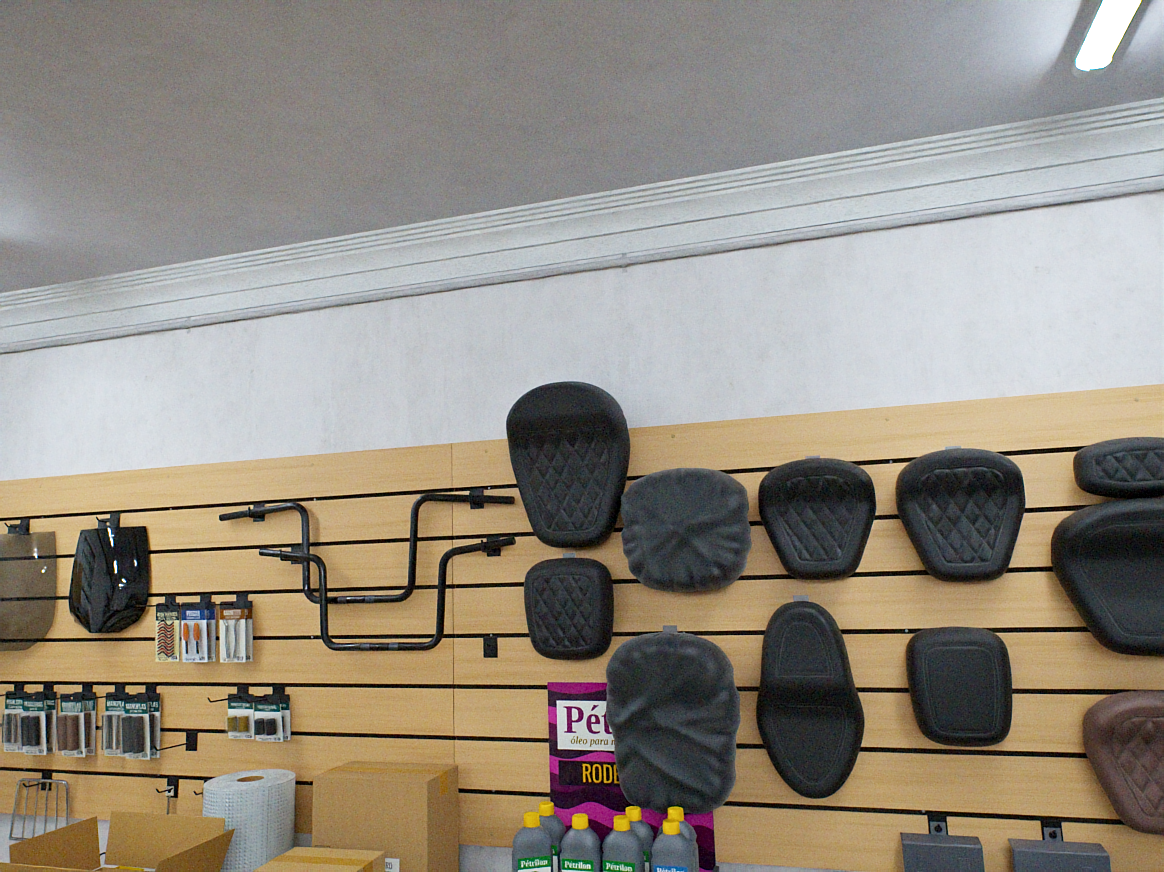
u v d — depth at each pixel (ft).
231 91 6.511
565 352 8.672
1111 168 7.356
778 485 7.358
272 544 9.368
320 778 7.764
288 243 9.481
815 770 7.075
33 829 9.622
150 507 9.872
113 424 10.323
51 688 9.906
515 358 8.831
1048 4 5.806
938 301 7.650
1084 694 6.815
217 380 9.947
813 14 5.828
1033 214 7.516
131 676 9.605
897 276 7.790
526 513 8.459
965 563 6.952
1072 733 6.785
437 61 6.219
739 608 7.705
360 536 8.985
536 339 8.791
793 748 7.143
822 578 7.314
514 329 8.884
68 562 10.119
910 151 7.657
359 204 8.553
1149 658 6.703
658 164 7.917
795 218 8.130
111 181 7.893
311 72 6.302
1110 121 7.225
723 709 7.144
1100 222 7.343
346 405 9.366
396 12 5.664
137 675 9.582
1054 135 7.370
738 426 7.950
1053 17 5.948
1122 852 6.571
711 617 7.768
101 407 10.419
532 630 7.905
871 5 5.754
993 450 7.262
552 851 6.905
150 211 8.553
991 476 6.887
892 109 7.089
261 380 9.759
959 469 6.943
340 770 7.993
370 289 9.462
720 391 8.130
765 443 7.851
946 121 7.313
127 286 10.321
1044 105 7.106
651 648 7.265
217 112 6.795
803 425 7.772
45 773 9.755
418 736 8.521
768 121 7.215
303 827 8.690
